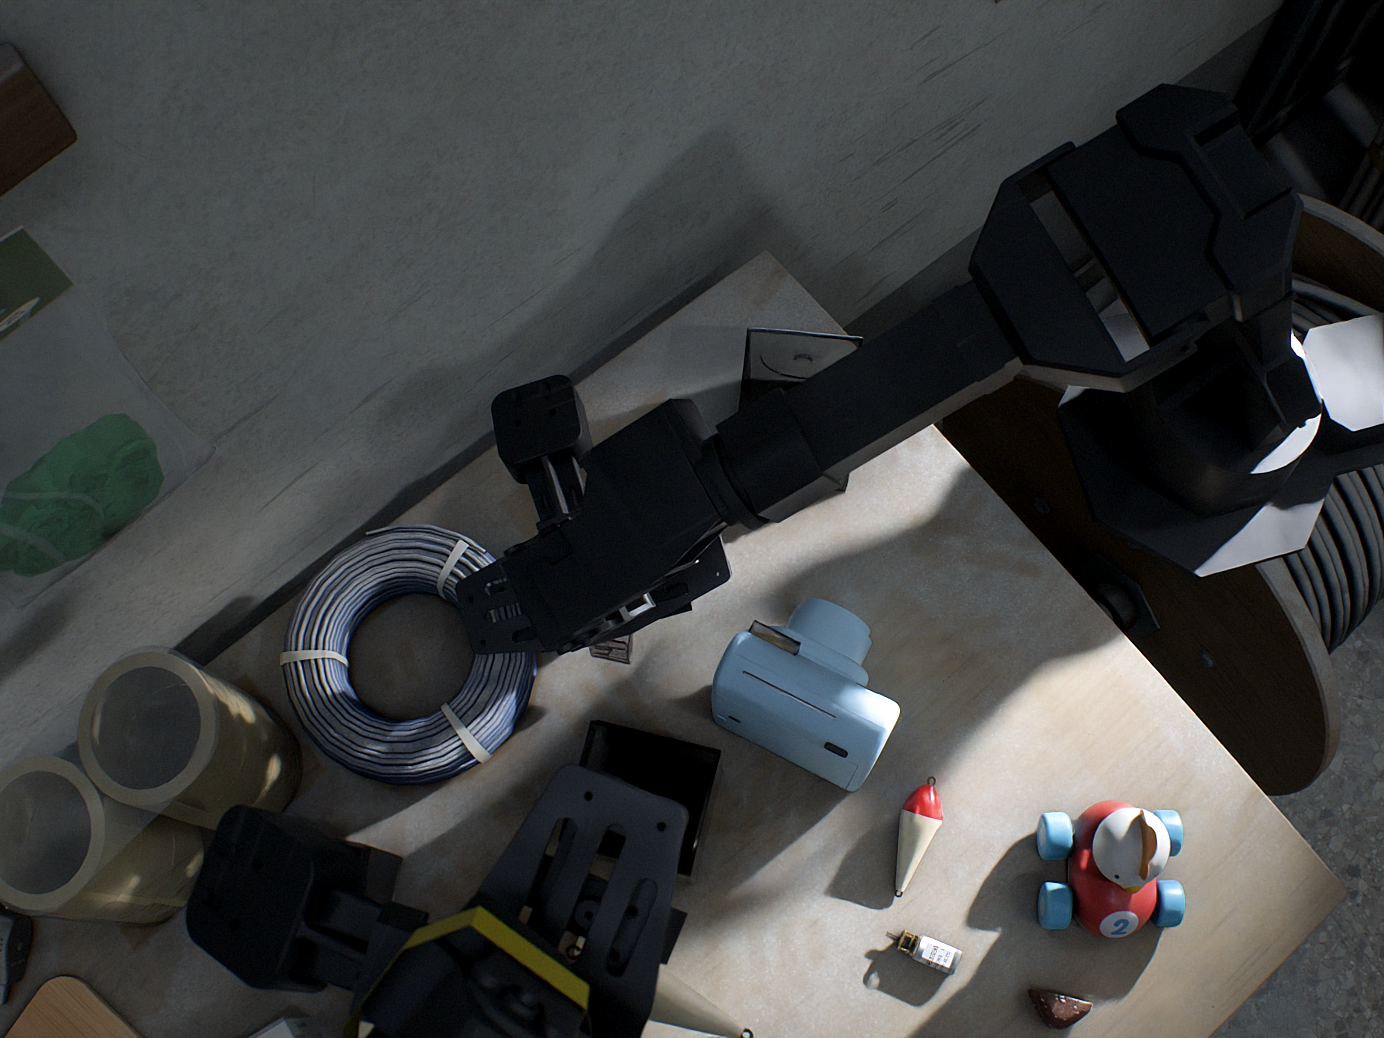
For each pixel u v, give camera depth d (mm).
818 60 829
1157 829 726
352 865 368
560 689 842
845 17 807
